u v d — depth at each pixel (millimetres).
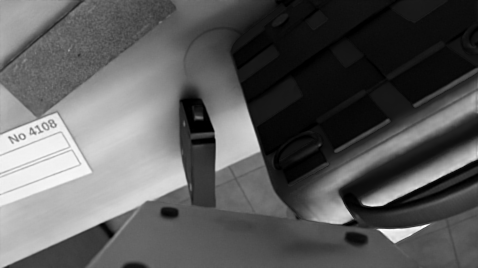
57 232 441
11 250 451
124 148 394
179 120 382
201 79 363
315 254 107
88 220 434
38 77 331
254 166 1335
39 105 342
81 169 402
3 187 409
